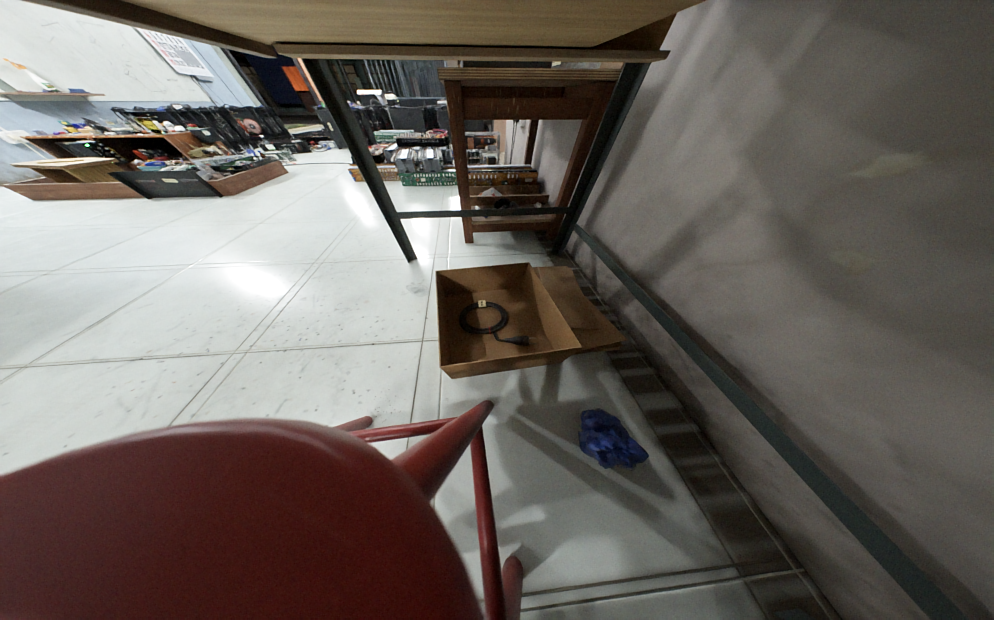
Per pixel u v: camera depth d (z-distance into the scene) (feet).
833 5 0.755
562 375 1.650
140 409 1.466
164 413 1.447
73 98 6.603
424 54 0.989
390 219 2.275
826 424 0.863
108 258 2.883
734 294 1.127
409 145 5.910
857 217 0.749
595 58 1.045
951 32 0.581
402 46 0.963
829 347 0.837
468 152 5.477
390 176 5.631
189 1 0.558
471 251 3.024
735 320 1.134
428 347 1.839
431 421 0.936
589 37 0.863
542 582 0.938
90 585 0.186
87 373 1.660
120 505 0.221
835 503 0.760
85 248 3.081
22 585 0.186
